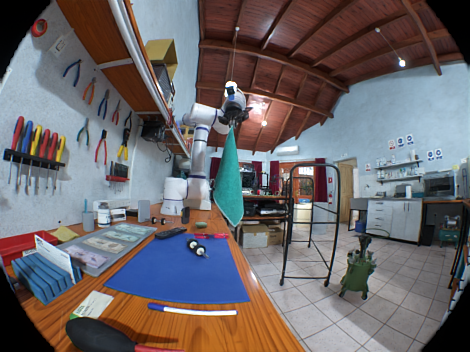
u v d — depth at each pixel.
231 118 0.502
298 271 1.410
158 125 0.908
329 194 4.064
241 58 2.938
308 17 1.417
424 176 1.109
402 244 1.300
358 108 3.021
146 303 0.153
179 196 1.031
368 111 2.694
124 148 0.753
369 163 2.788
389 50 1.122
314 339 0.442
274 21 1.741
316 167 4.427
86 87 0.332
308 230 3.273
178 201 1.020
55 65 0.131
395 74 1.596
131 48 0.312
